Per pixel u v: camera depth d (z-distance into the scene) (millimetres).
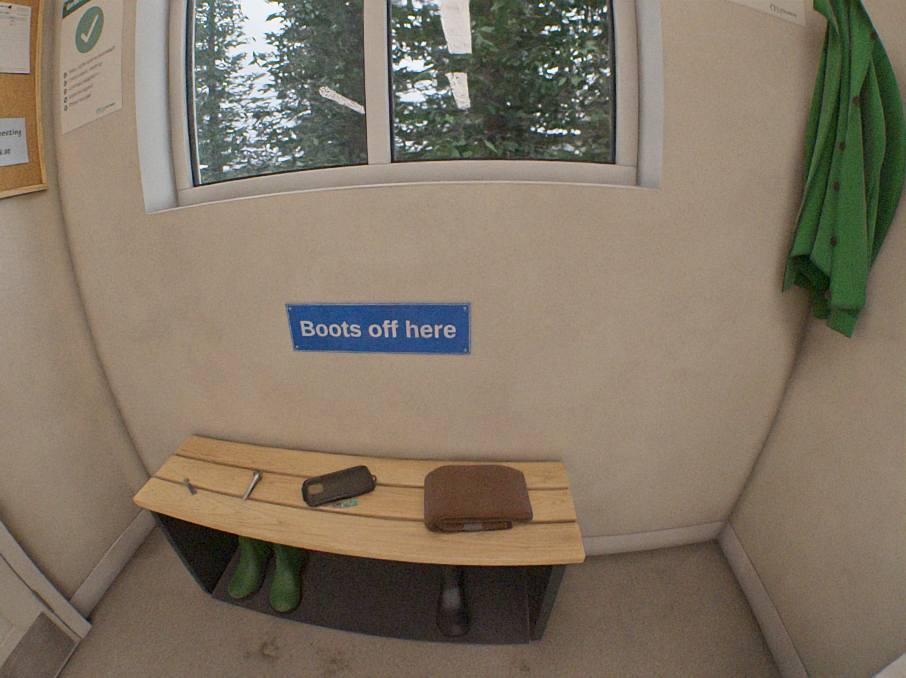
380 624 890
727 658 657
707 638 733
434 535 735
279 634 830
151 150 767
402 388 899
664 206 701
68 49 608
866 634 362
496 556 680
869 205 468
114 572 874
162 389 979
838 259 510
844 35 384
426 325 831
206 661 703
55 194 754
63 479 767
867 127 423
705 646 712
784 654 572
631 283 766
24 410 666
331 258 795
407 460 960
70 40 598
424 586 1016
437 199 736
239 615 865
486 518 736
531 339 829
